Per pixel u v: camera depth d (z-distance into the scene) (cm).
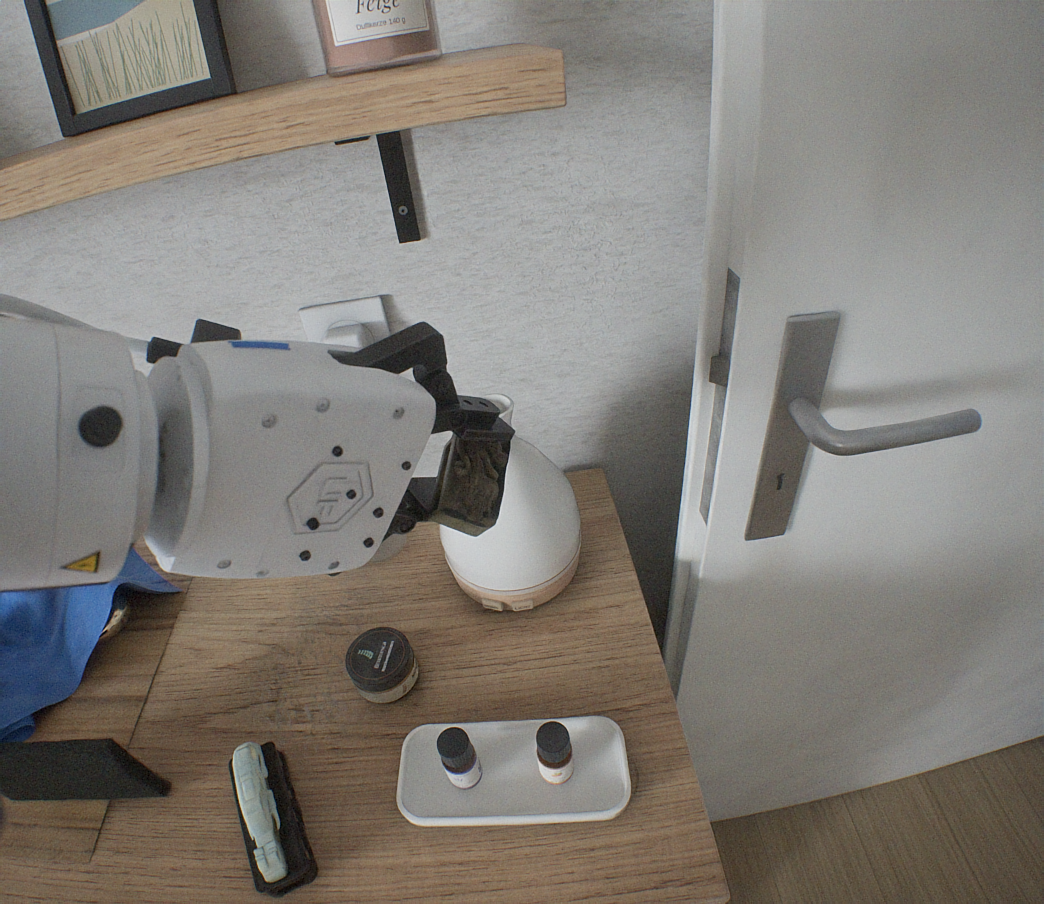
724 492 47.6
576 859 35.6
